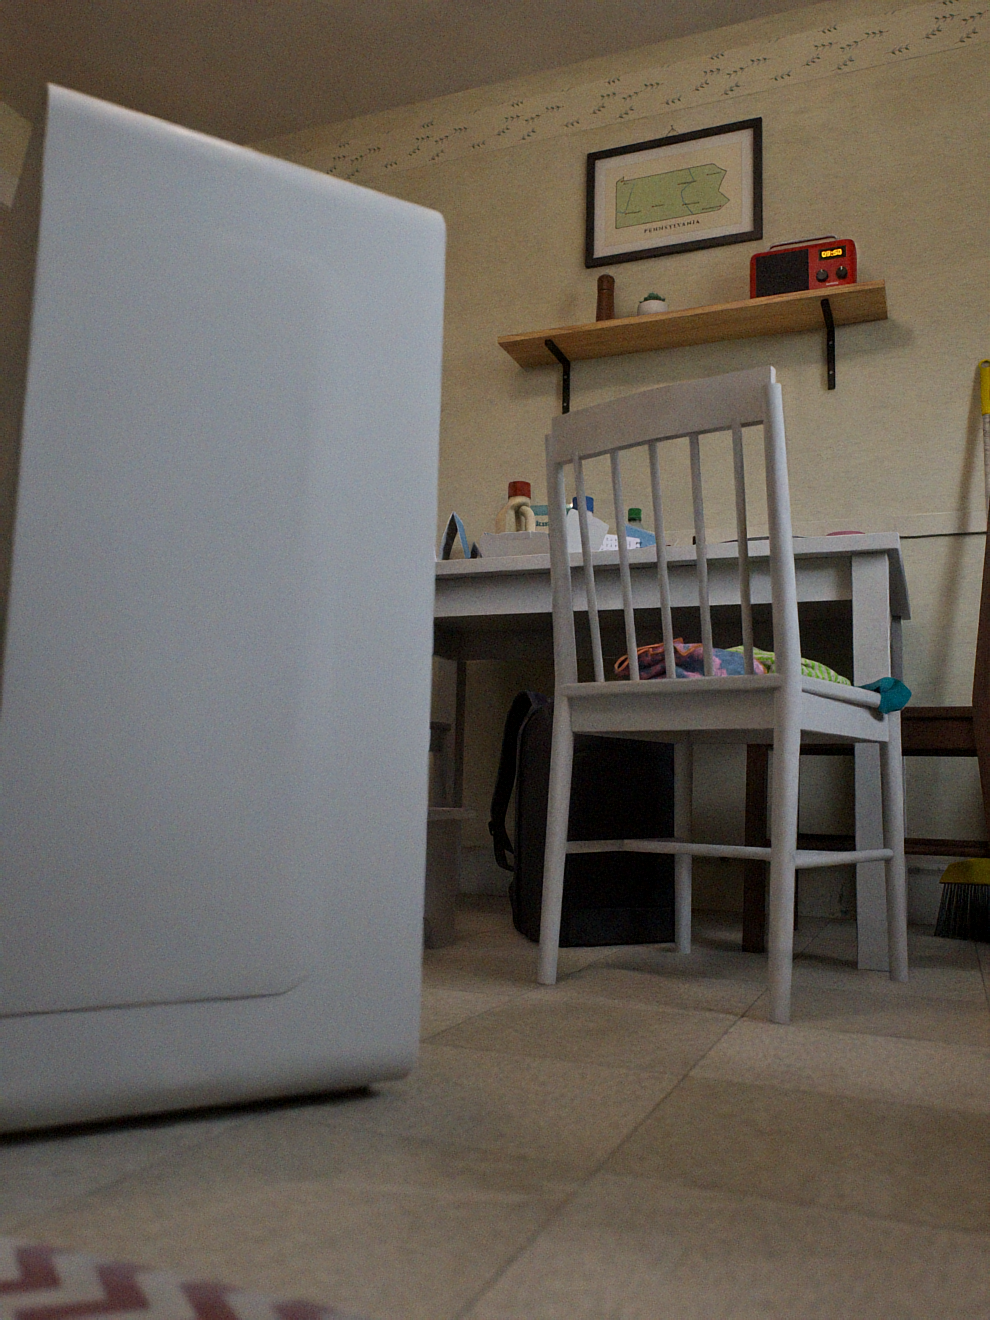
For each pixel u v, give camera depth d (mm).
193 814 887
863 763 1851
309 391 975
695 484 1536
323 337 987
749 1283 637
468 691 3045
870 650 1869
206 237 938
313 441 973
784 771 1428
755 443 2815
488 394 3137
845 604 2404
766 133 2907
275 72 3234
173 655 891
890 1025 1373
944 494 2620
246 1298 590
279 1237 684
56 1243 666
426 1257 660
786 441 2784
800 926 2398
